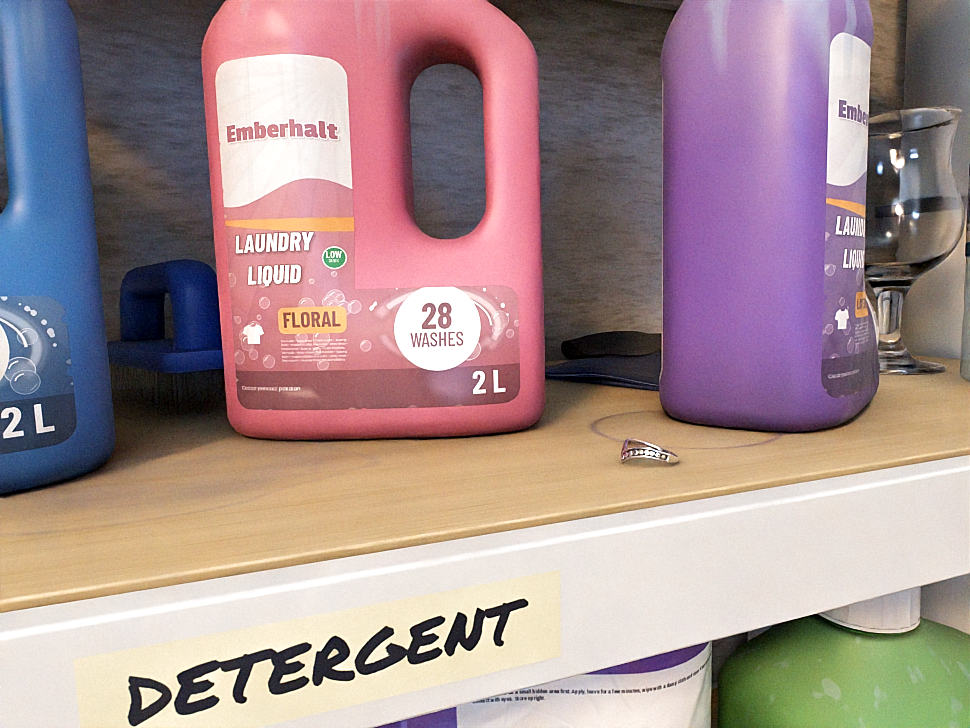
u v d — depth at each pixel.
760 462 0.225
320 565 0.153
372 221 0.275
